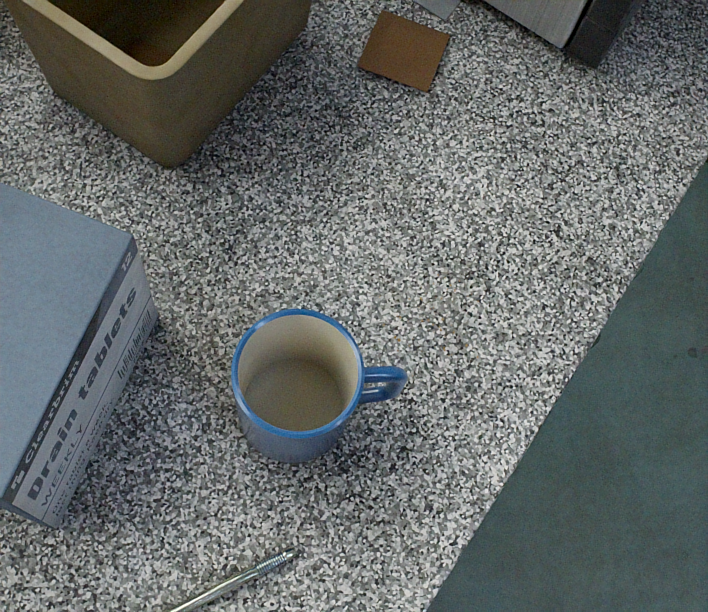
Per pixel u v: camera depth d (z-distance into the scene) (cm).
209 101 65.3
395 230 69.6
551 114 74.5
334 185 70.4
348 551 61.3
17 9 59.5
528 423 65.5
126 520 60.6
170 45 72.7
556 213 71.4
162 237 67.6
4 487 47.0
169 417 63.2
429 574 61.3
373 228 69.5
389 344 66.5
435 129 72.9
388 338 66.6
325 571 60.7
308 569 60.7
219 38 59.3
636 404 162.3
